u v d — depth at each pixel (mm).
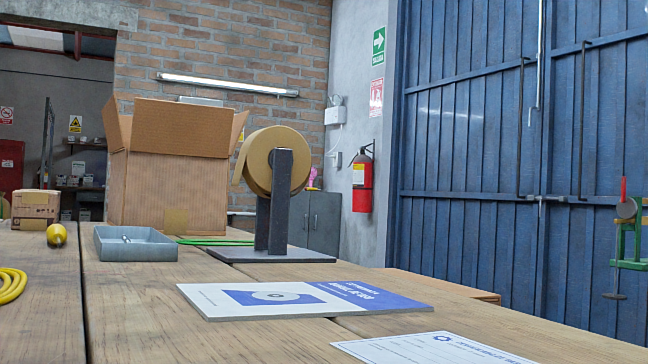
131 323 402
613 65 2573
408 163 4142
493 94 3334
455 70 3675
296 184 849
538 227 2910
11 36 8712
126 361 314
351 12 4852
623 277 2457
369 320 457
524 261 3020
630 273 2426
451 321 468
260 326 417
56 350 325
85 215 9337
